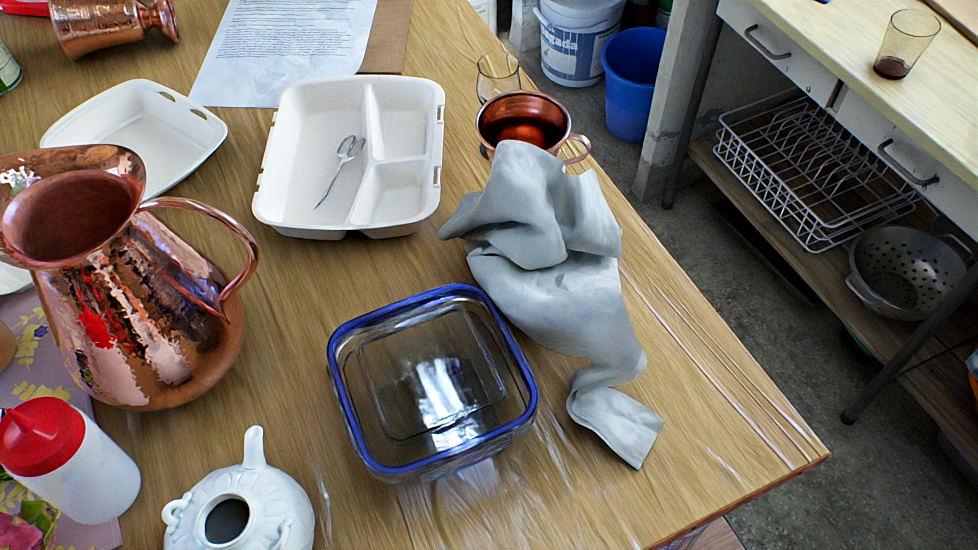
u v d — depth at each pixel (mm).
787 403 661
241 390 683
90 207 589
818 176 1837
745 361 687
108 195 579
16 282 752
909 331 1572
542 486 622
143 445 654
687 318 716
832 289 1639
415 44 978
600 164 2182
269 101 917
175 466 642
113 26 929
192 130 874
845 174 1839
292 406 672
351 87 884
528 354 697
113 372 580
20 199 535
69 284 523
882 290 1612
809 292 1892
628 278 746
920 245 1606
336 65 947
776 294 1896
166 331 576
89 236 618
